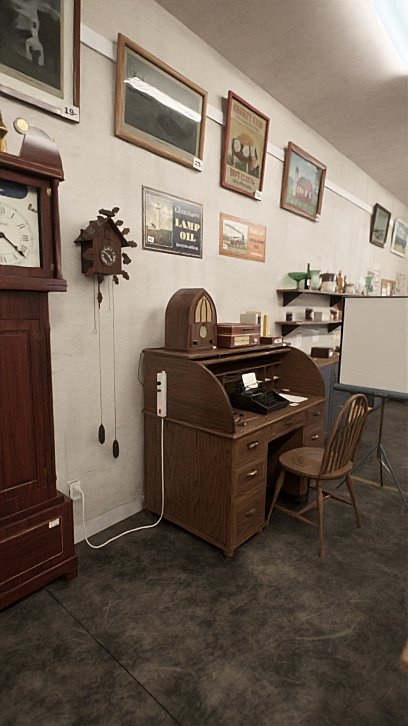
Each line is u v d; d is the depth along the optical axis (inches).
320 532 88.26
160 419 95.67
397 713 54.10
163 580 79.50
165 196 101.36
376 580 80.49
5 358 65.87
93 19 81.13
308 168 154.38
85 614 70.48
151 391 91.12
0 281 62.05
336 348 186.41
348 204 194.09
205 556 87.32
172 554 87.84
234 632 67.11
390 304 107.68
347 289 194.26
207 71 108.35
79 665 60.53
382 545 92.41
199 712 53.82
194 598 74.75
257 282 139.03
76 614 70.45
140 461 104.91
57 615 70.16
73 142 80.69
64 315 83.35
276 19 97.64
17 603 72.81
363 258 218.59
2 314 64.76
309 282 156.33
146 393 98.36
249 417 93.57
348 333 116.22
